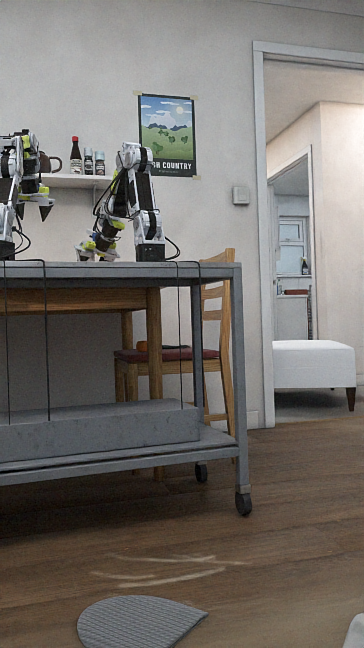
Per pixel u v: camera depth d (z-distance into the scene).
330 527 1.462
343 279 4.446
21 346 2.522
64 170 2.583
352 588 1.129
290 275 7.632
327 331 4.404
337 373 3.235
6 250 1.509
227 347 2.138
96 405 1.710
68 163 2.588
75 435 1.475
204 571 1.228
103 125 2.635
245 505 1.546
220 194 2.792
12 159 1.638
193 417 1.590
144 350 2.089
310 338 7.641
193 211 2.752
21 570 1.263
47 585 1.186
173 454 1.509
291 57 2.912
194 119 2.758
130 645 0.938
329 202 4.419
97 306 1.899
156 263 1.488
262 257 2.836
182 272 1.514
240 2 2.833
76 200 2.596
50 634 0.996
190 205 2.748
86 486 1.908
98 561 1.298
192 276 1.524
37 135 2.551
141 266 1.474
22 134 1.812
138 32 2.686
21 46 2.536
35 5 2.555
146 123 2.691
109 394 2.629
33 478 1.373
